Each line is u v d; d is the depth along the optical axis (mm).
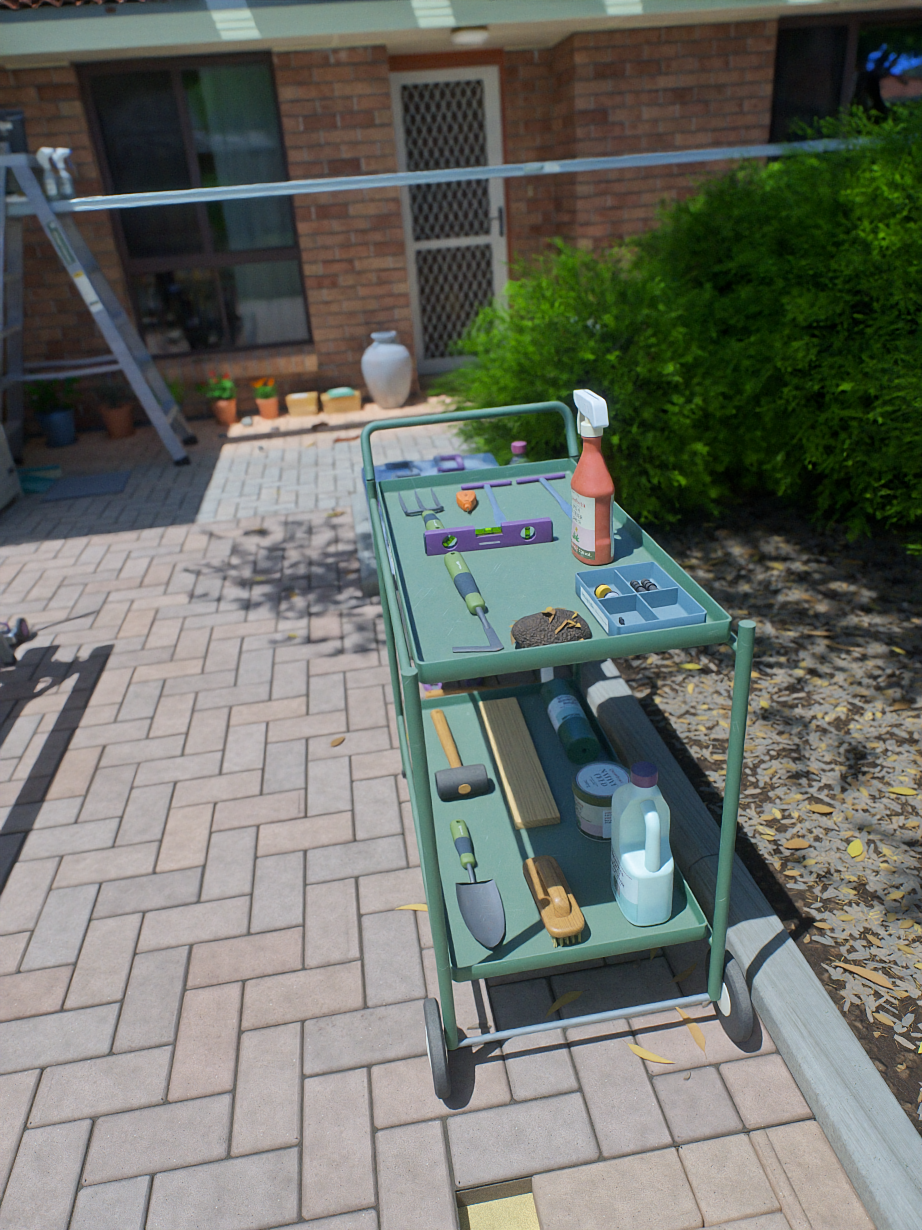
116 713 2558
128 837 2037
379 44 5269
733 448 3096
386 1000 1567
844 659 2439
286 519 4038
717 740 2138
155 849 1990
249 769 2250
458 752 1905
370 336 6024
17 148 4374
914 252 2618
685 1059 1418
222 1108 1403
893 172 2813
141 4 4610
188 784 2209
